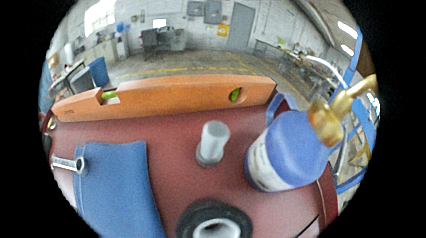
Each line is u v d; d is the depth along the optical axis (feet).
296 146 0.174
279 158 0.193
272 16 9.011
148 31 5.472
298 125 0.198
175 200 0.251
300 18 8.545
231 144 0.452
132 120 0.467
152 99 0.438
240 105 0.631
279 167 0.189
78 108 0.281
